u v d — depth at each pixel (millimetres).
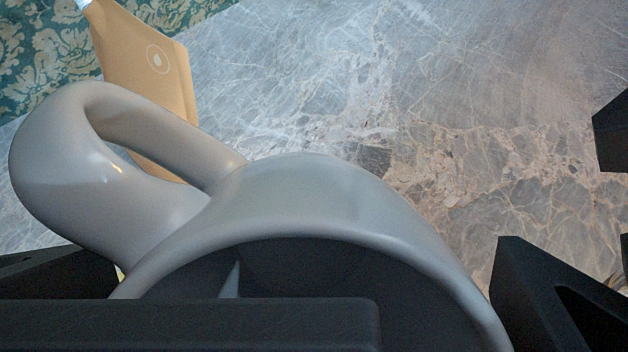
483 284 480
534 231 521
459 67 672
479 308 84
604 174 576
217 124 578
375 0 753
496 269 109
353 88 632
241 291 178
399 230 85
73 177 84
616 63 703
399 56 677
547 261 98
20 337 52
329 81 637
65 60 565
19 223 482
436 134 595
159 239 92
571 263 501
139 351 50
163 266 82
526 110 631
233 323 53
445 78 657
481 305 84
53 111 87
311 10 725
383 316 163
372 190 105
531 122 619
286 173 107
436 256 83
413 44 695
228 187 108
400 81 647
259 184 101
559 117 628
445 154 576
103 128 119
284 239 183
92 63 595
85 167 84
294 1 736
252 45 668
